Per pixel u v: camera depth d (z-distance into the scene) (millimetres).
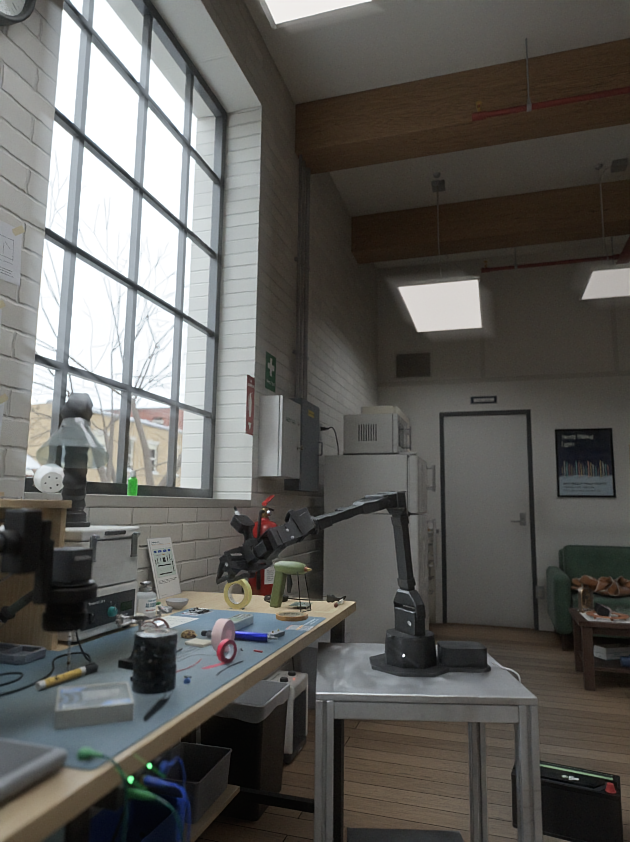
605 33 3218
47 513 1357
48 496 1610
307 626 1587
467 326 5379
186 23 2695
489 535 5754
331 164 3905
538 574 5567
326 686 1333
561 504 5590
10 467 1489
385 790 2358
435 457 6001
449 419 6020
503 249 5926
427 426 6067
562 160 4397
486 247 5108
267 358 3212
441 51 3362
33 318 1578
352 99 3699
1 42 1500
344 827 2083
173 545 2229
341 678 1396
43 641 1314
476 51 3358
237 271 3148
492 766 2591
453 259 6182
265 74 3311
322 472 4183
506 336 5953
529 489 5689
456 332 6110
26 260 1560
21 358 1534
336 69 3512
